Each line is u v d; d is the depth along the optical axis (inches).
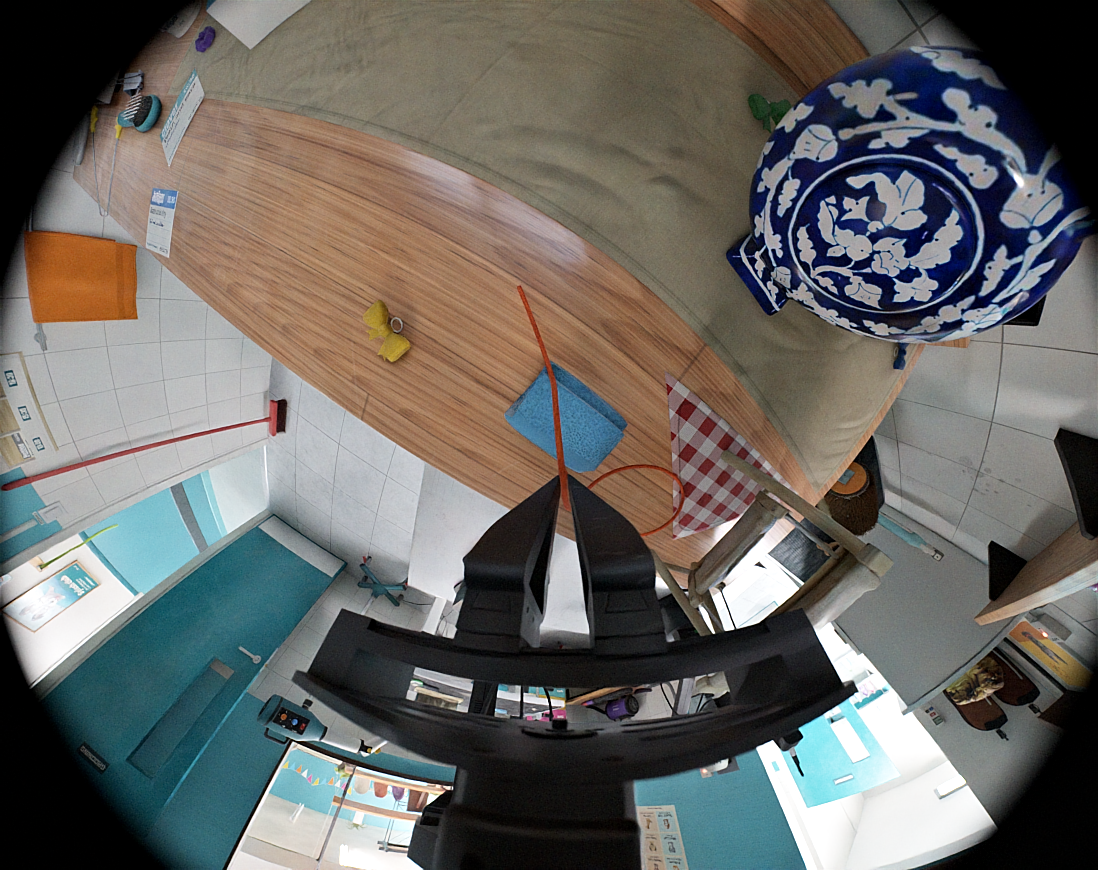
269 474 48.25
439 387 7.21
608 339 6.75
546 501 3.87
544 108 3.65
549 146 4.25
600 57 2.72
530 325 6.55
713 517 9.71
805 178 2.01
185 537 39.98
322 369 6.66
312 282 5.36
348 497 51.16
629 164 4.48
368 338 6.39
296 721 19.67
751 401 7.55
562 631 77.49
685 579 11.64
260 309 5.38
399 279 5.73
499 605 2.22
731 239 5.28
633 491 8.97
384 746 32.00
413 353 6.71
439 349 6.72
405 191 4.57
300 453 45.67
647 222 5.25
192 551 43.38
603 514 3.29
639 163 4.45
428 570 19.56
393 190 4.50
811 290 4.02
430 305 6.15
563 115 3.78
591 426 7.23
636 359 7.00
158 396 14.03
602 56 2.69
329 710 31.32
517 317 6.45
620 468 8.36
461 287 6.00
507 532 2.96
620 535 2.74
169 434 17.45
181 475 21.08
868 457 15.35
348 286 5.62
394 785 47.42
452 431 7.83
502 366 7.02
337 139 3.31
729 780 25.76
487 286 6.04
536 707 38.83
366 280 5.62
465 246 5.50
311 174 3.69
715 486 8.99
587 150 4.31
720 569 7.09
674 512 9.45
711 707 12.02
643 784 37.79
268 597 37.33
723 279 5.84
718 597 23.21
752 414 7.76
